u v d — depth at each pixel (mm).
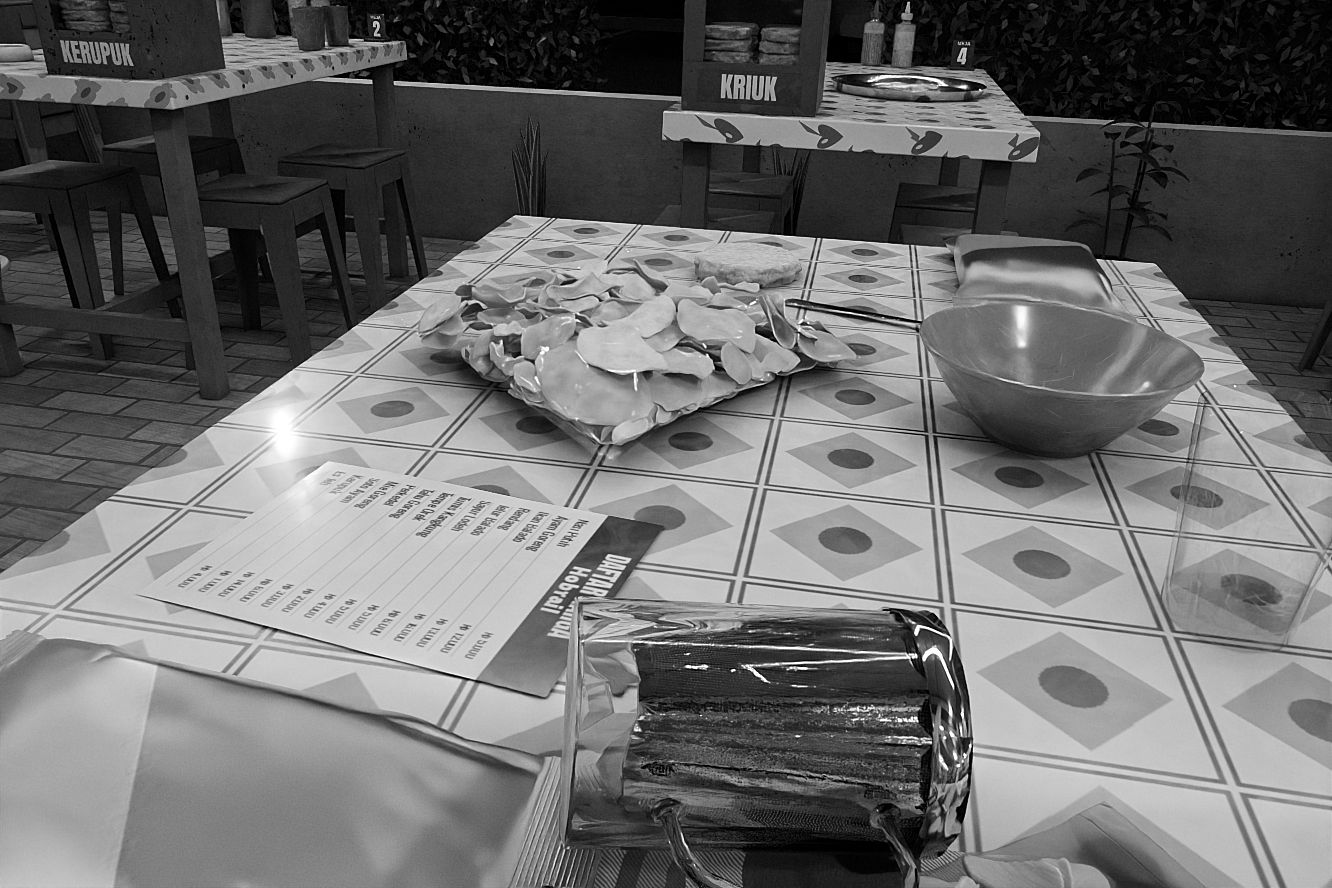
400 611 474
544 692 425
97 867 277
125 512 550
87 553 512
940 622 341
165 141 2245
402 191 3207
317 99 3813
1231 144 3300
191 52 2287
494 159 3782
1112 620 486
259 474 593
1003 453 647
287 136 3897
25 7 3415
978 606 493
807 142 1956
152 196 4112
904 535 551
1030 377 714
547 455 626
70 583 488
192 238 2337
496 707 418
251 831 299
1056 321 719
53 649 368
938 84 2481
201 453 615
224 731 332
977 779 389
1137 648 466
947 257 1068
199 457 610
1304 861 357
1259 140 3280
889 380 753
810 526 557
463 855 325
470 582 498
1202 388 757
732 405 703
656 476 605
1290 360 2995
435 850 319
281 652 446
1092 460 641
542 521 552
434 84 3790
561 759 378
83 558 508
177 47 2239
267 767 321
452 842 325
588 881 329
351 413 673
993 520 569
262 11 3148
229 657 442
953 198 2723
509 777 359
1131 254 3499
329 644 452
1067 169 3424
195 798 304
